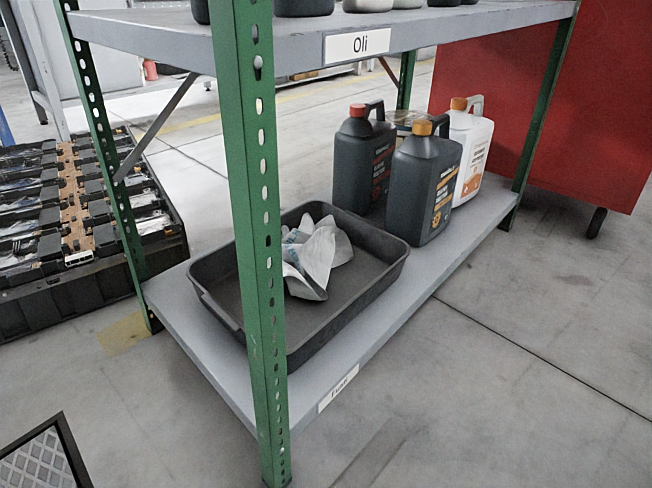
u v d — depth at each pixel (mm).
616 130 1044
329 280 846
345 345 698
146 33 389
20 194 1150
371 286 726
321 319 748
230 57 290
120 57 1969
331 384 630
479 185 1182
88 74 636
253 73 297
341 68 3416
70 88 1853
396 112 1292
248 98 301
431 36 483
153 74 2218
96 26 485
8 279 808
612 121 1043
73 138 1566
